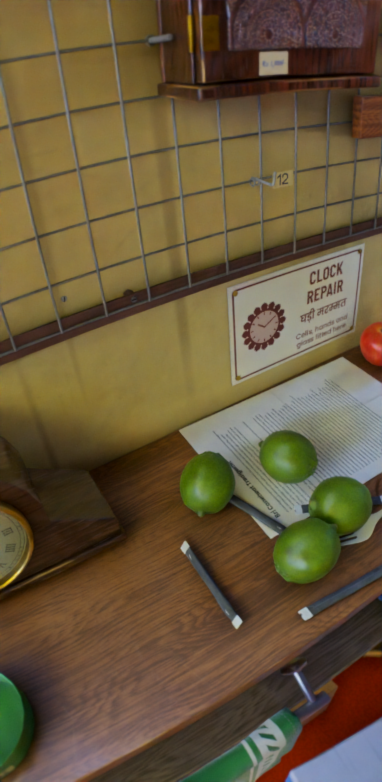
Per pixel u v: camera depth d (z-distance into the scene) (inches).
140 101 15.64
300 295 25.30
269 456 21.10
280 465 20.80
